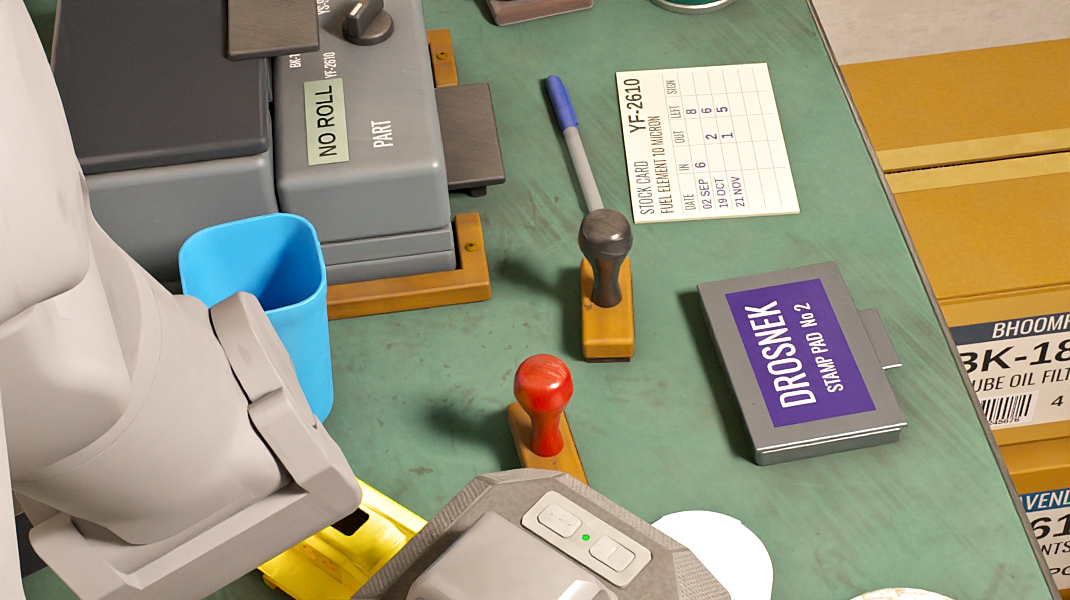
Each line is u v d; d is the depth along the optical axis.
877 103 1.486
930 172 1.420
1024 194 1.397
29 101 0.271
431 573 0.568
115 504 0.438
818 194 0.924
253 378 0.484
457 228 0.897
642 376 0.837
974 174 1.416
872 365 0.815
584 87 0.997
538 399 0.744
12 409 0.335
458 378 0.841
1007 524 0.766
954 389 0.823
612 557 0.599
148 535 0.476
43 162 0.271
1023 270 1.336
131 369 0.389
